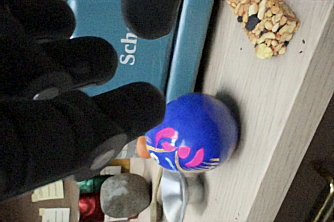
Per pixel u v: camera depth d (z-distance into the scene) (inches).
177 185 15.59
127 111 2.75
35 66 2.61
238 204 11.51
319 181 13.64
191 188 14.36
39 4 3.38
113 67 3.46
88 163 2.41
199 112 10.32
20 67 2.43
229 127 10.56
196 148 10.12
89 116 2.45
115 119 2.63
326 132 12.02
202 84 14.91
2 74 2.28
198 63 13.62
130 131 2.77
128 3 3.32
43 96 2.77
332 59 8.39
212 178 13.68
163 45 12.58
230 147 10.66
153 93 3.10
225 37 12.70
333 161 13.19
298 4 8.58
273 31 8.79
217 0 13.47
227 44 12.53
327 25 7.75
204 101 10.69
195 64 13.54
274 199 10.97
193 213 15.76
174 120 10.41
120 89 3.00
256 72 10.50
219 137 10.24
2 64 2.28
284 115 9.07
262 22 9.25
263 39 9.24
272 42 8.85
